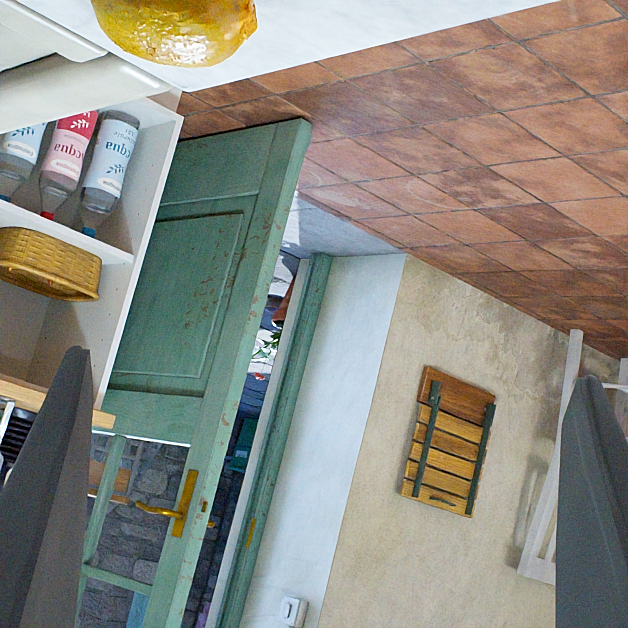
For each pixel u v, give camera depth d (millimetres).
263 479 4043
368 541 3850
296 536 3913
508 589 4298
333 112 2900
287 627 3809
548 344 4430
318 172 3366
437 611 4060
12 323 3010
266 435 4107
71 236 2714
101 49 517
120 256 2797
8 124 650
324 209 3698
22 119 635
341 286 4153
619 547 153
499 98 2586
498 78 2491
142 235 2827
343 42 446
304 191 3569
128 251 2852
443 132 2853
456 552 4118
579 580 169
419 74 2568
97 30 493
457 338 4112
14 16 500
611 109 2510
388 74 2607
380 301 3972
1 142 2782
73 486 164
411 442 3972
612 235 3283
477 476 4091
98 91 564
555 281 3843
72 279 2773
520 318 4326
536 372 4389
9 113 630
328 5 420
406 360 3953
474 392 4135
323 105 2872
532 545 4217
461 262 3896
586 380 172
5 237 2751
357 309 4049
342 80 2708
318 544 3824
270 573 3951
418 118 2805
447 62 2477
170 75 522
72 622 175
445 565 4084
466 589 4154
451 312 4092
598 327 4274
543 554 4423
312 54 464
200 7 373
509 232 3470
